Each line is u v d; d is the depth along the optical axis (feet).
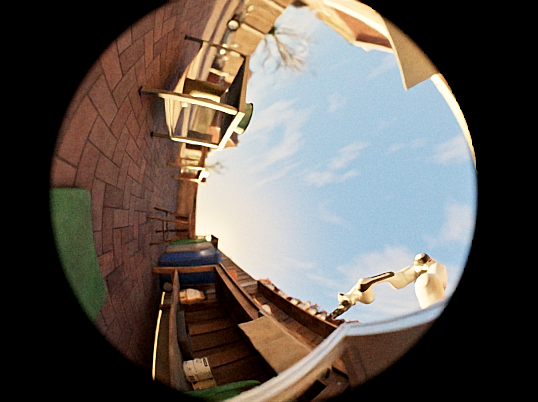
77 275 0.358
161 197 5.113
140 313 1.503
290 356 0.793
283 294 4.440
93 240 0.715
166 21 0.774
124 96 1.000
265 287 4.818
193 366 0.874
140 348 0.856
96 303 0.460
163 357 1.212
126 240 1.718
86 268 0.506
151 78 1.523
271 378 1.218
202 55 5.245
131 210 2.032
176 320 1.666
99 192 0.956
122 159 1.489
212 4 1.665
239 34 11.801
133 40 0.519
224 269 3.994
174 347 0.903
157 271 3.223
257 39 12.905
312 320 2.672
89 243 0.638
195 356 1.601
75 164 0.493
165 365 1.017
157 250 4.169
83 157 0.594
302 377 0.322
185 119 8.697
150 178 3.269
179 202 12.624
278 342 1.028
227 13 4.510
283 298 3.837
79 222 0.530
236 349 2.059
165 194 6.052
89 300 0.385
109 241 1.140
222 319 3.340
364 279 1.849
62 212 0.324
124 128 1.312
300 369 0.401
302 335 2.523
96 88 0.452
